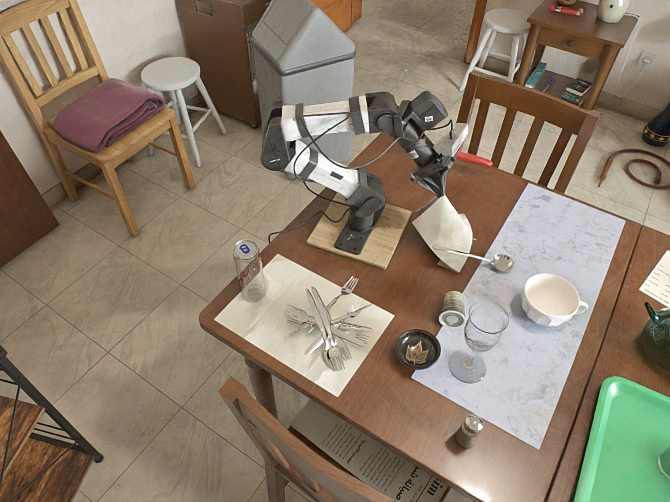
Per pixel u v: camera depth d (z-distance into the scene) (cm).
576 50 259.1
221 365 190.5
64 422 143.2
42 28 207.6
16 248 225.0
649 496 88.1
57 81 216.4
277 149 107.6
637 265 124.7
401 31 374.0
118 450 168.8
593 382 103.6
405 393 102.3
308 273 123.1
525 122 296.2
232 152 276.7
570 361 106.7
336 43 216.6
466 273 123.1
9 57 194.0
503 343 109.8
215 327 112.8
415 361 105.7
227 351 194.5
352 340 108.1
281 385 185.1
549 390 102.3
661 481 89.8
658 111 291.2
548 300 115.7
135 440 171.2
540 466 92.4
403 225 132.3
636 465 91.9
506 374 104.8
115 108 210.8
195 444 170.5
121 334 199.4
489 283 120.8
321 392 102.5
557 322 107.6
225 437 172.1
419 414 99.3
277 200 251.1
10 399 134.3
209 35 258.2
